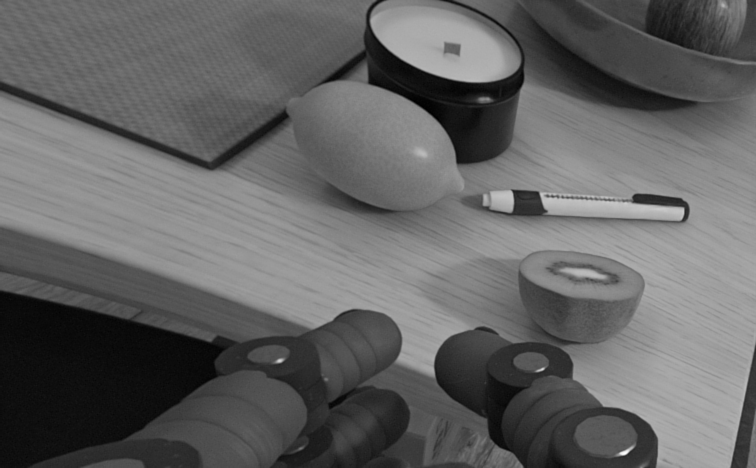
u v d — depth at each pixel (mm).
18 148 280
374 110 285
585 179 394
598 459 127
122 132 295
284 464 136
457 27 362
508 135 372
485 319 305
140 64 316
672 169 434
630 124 447
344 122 281
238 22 356
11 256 274
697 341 346
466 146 352
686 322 352
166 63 322
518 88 352
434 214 333
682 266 379
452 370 159
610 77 474
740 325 366
